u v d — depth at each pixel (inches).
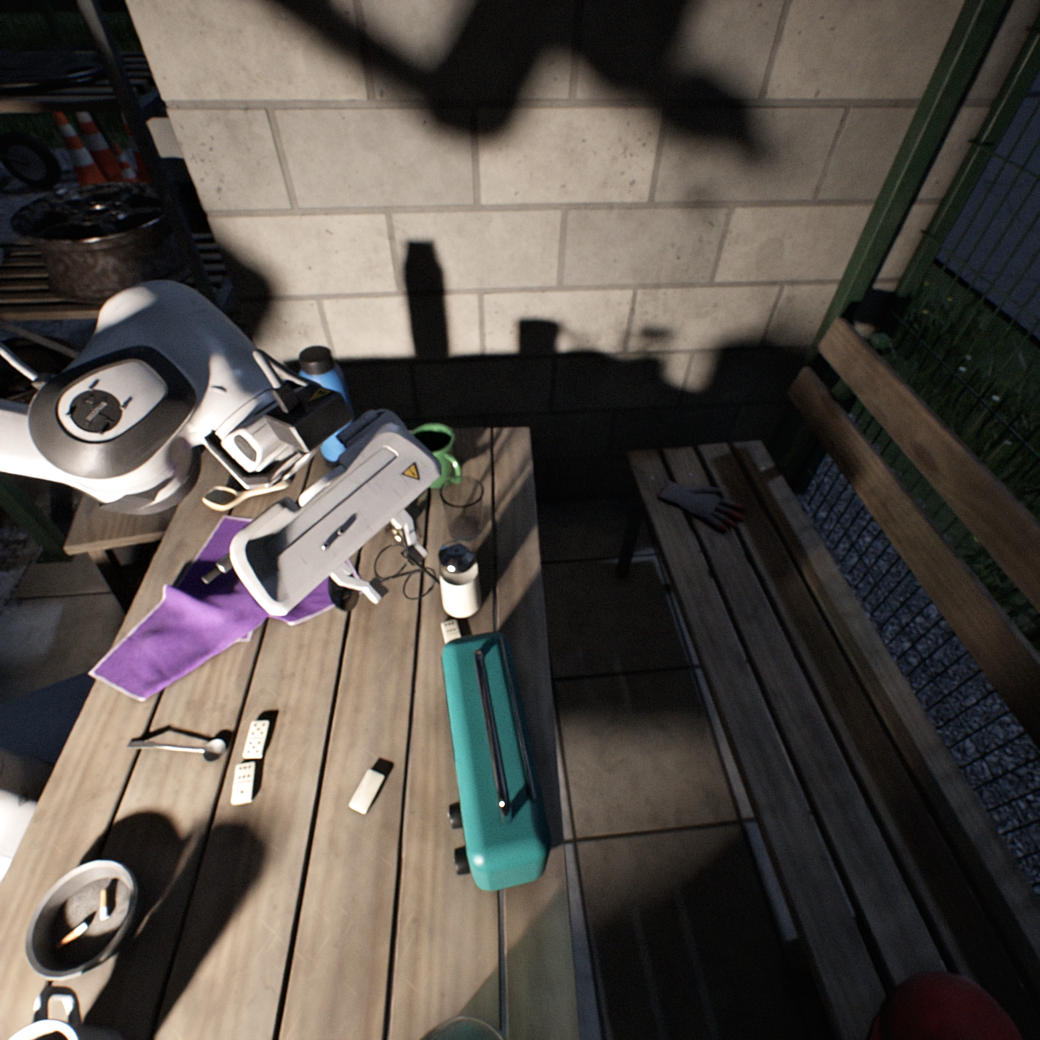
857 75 46.57
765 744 42.35
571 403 68.76
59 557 72.95
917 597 72.10
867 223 53.40
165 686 31.95
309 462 44.42
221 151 45.88
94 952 24.00
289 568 18.70
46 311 61.07
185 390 17.40
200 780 28.89
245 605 34.74
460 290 56.91
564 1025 23.03
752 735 42.78
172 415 17.16
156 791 28.49
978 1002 30.54
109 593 69.97
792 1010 45.45
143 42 40.54
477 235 53.03
